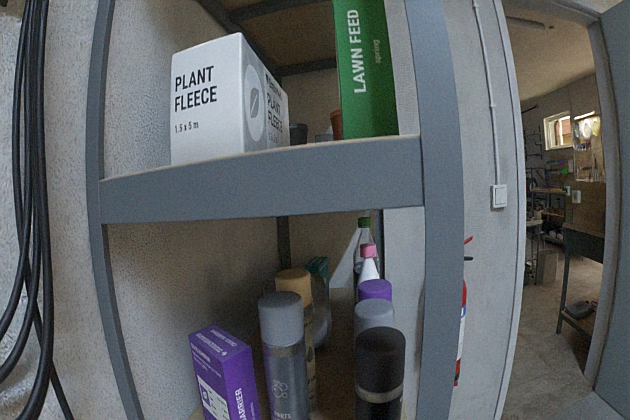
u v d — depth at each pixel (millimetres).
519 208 976
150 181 250
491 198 1014
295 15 755
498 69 983
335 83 1150
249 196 227
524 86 3868
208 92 302
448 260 193
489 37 982
